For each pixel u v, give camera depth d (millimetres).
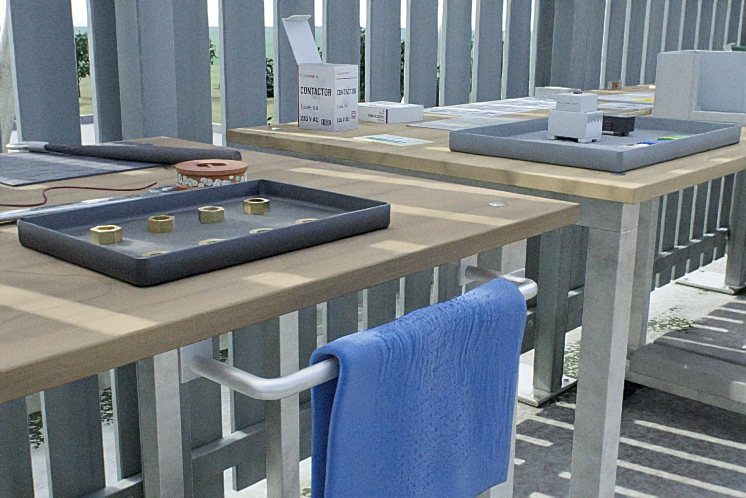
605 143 1201
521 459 2034
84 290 555
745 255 3293
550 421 2226
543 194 1032
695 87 1479
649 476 1966
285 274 594
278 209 773
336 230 679
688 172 1009
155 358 1223
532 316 2331
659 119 1321
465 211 793
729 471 1992
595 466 1052
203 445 1599
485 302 639
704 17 2872
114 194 848
